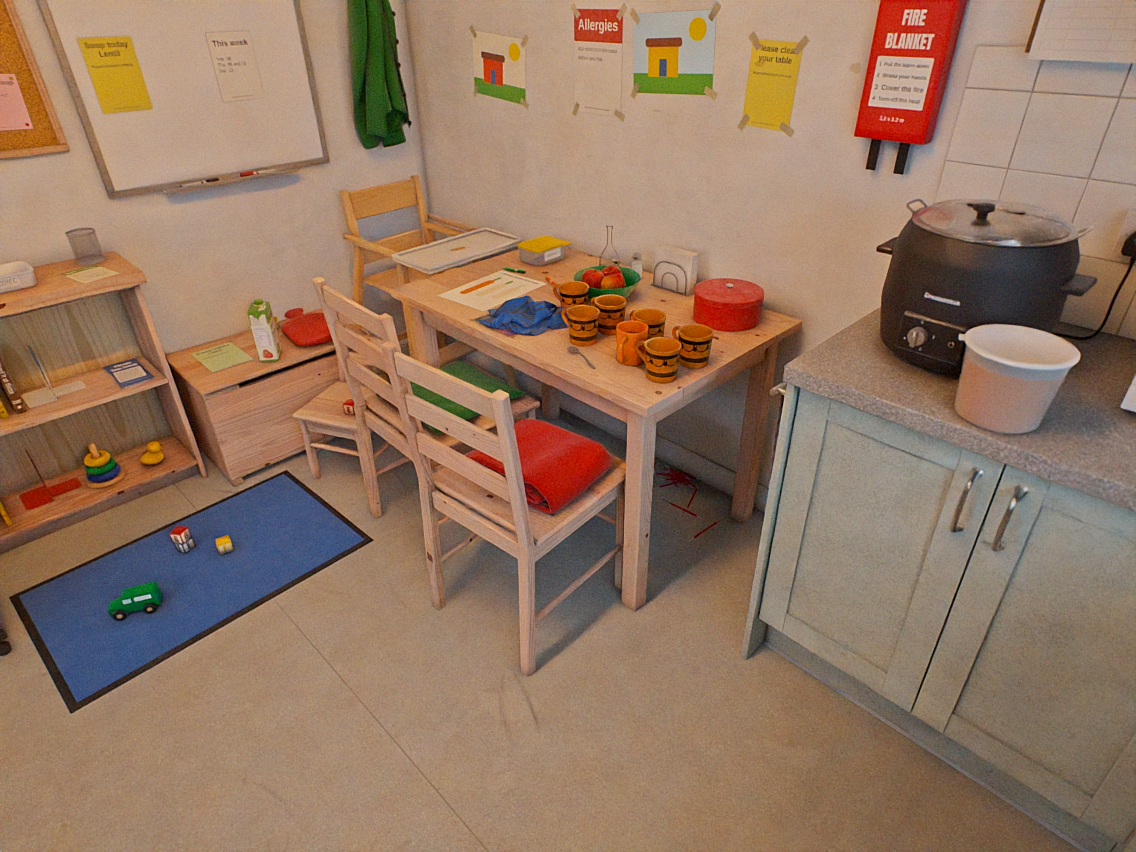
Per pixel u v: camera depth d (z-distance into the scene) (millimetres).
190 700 1863
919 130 1639
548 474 1788
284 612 2116
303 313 3033
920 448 1361
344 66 2773
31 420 2235
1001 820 1575
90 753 1741
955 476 1332
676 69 2080
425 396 2207
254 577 2237
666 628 2043
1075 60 1401
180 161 2490
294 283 2955
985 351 1189
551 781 1659
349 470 2730
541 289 2302
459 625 2063
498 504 1820
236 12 2444
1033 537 1281
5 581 2248
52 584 2226
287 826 1582
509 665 1940
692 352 1788
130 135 2362
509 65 2558
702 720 1789
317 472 2666
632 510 1909
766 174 2002
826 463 1538
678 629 2039
